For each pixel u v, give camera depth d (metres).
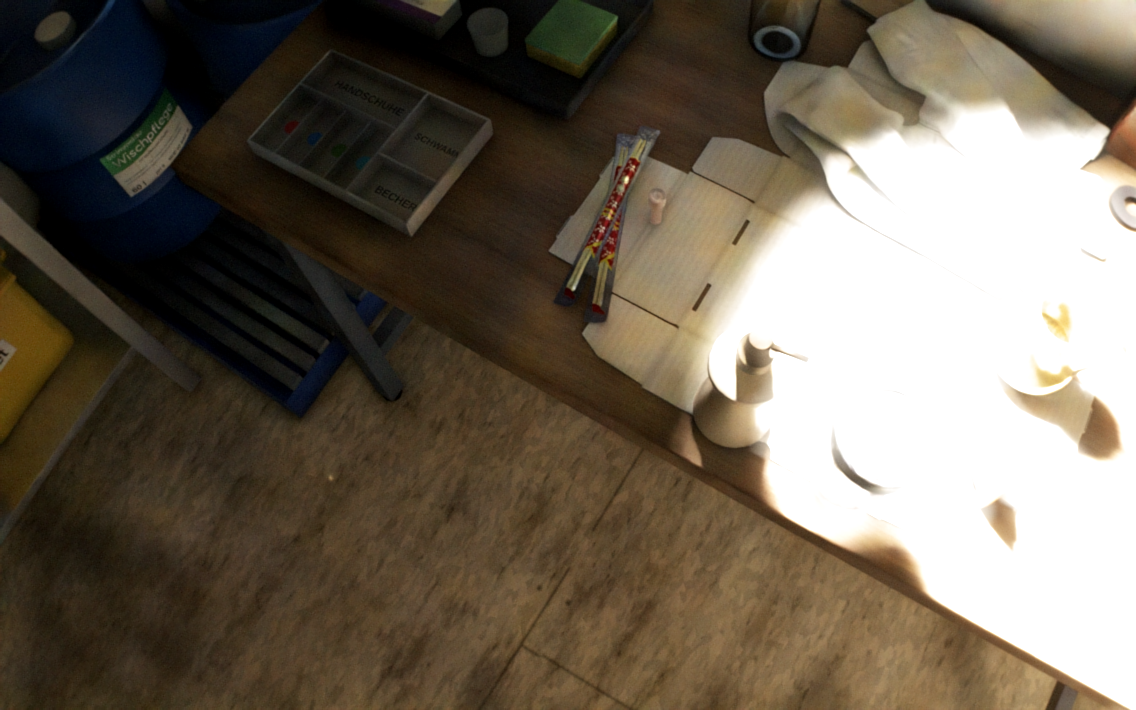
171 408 1.736
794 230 0.850
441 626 1.538
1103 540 0.711
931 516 0.730
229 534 1.624
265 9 1.249
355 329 1.412
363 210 0.886
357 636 1.537
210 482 1.668
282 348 1.643
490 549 1.590
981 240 0.809
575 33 0.927
